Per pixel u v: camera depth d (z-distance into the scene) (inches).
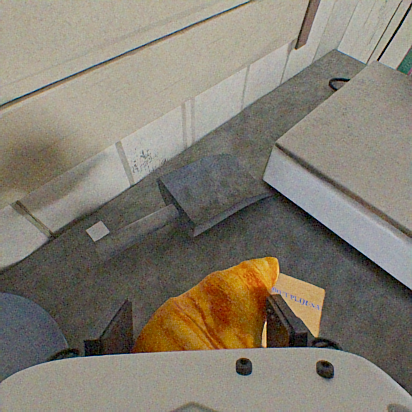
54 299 12.66
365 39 34.06
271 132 19.69
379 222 12.30
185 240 14.70
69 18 8.19
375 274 14.38
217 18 12.64
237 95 19.70
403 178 12.67
